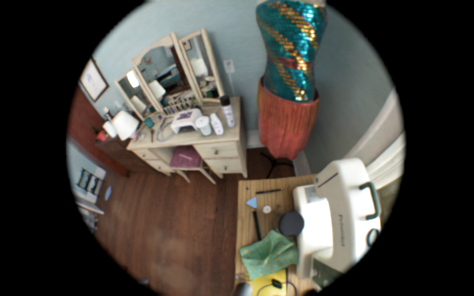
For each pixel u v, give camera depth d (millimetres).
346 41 218
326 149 621
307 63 285
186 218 1058
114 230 885
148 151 853
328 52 375
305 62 283
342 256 92
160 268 637
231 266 691
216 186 1260
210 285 547
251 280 225
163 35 478
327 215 283
